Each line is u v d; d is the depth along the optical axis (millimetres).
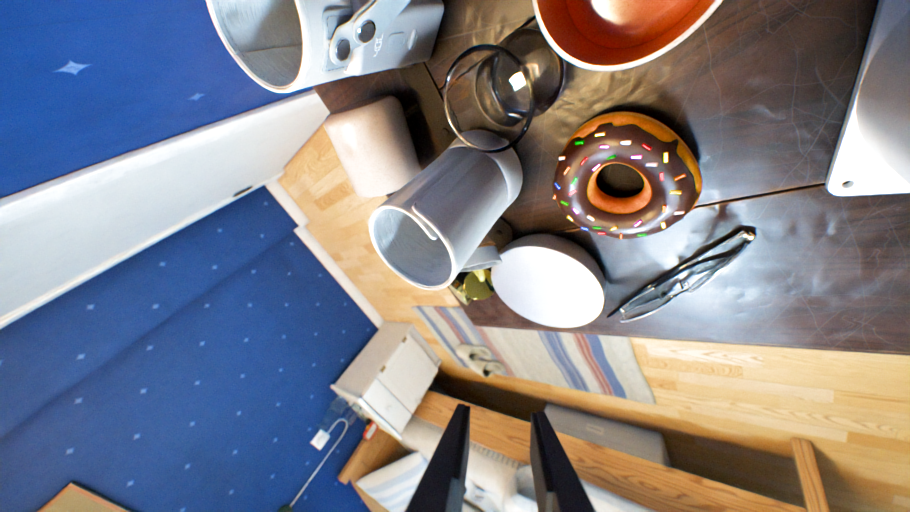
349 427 1873
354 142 255
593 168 203
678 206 192
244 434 1471
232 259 1432
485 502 1713
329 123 254
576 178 208
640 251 262
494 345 1523
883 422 724
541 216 294
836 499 974
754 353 798
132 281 1172
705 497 907
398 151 272
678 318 285
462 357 1688
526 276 313
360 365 1826
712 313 263
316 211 1609
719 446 1121
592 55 151
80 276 973
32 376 965
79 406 1101
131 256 1178
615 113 191
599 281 272
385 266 1601
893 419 705
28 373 960
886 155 129
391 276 1640
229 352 1470
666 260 255
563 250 272
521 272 313
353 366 1860
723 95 171
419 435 1725
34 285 769
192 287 1308
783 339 244
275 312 1645
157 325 1291
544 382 1491
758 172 185
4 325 874
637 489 1010
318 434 1722
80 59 268
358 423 1920
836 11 132
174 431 1287
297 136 1063
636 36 172
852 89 144
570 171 208
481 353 1622
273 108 641
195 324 1387
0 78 237
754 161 183
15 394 936
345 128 248
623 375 1137
